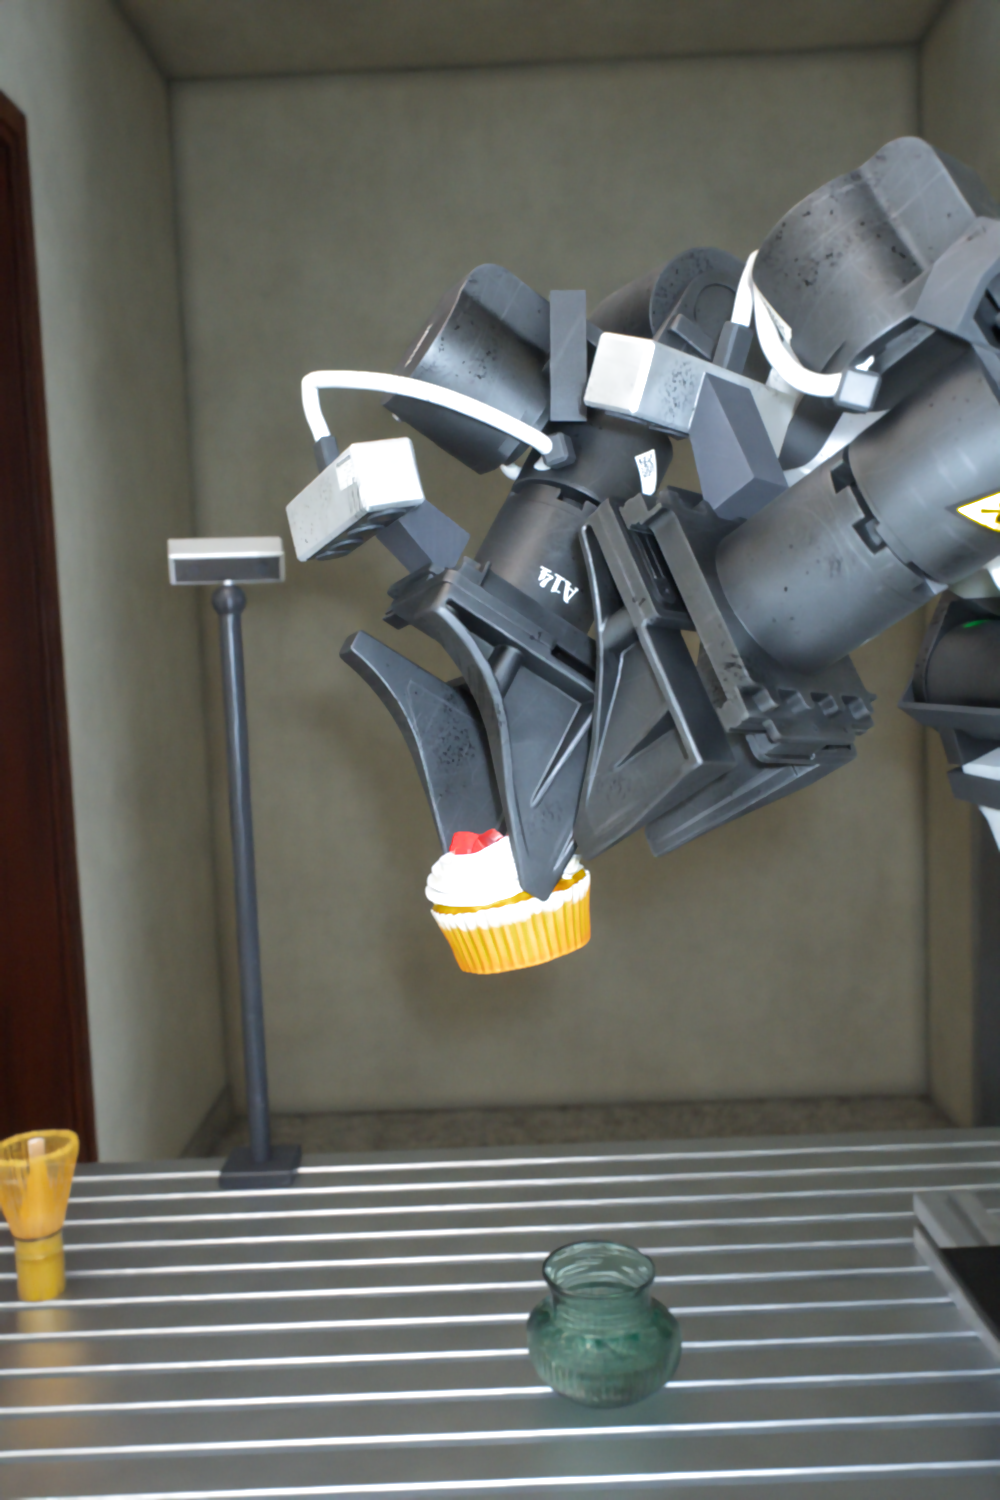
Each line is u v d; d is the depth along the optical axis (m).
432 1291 0.896
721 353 0.481
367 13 2.880
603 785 0.473
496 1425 0.738
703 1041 3.386
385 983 3.387
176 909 2.985
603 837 0.473
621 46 3.093
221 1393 0.780
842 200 0.399
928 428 0.385
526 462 0.559
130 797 2.668
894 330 0.392
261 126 3.195
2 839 2.234
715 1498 0.669
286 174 3.205
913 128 3.168
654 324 0.540
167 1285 0.914
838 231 0.398
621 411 0.447
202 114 3.195
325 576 3.293
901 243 0.394
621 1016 3.384
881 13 2.976
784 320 0.421
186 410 3.248
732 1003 3.375
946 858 3.168
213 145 3.201
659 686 0.432
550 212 3.202
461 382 0.520
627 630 0.452
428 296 3.225
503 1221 0.992
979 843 2.910
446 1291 0.897
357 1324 0.855
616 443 0.545
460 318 0.517
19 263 2.152
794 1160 1.083
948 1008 3.195
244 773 1.064
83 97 2.533
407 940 3.375
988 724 0.641
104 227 2.636
